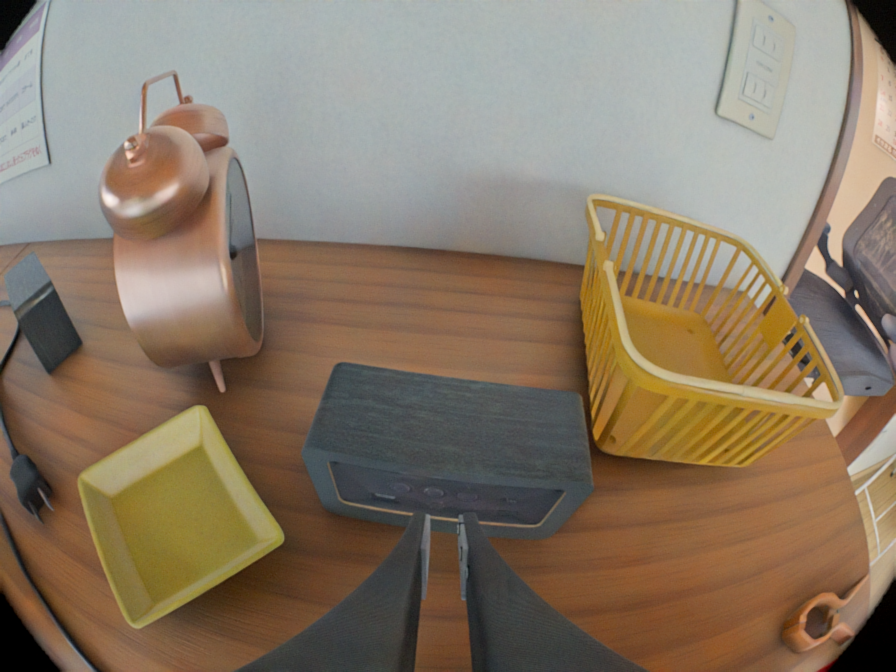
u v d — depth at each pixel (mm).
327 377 219
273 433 187
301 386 212
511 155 279
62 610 78
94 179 278
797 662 75
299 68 235
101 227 316
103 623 87
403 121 265
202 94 241
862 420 718
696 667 100
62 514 119
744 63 196
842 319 704
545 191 297
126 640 86
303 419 196
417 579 63
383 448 124
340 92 249
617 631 122
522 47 225
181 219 127
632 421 207
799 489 168
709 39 196
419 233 327
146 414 181
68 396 175
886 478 823
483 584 57
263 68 233
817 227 275
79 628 76
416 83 246
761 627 106
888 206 565
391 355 236
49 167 258
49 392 172
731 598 125
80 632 75
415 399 140
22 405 157
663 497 173
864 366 527
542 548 154
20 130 211
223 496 152
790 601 112
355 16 212
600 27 208
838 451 186
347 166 288
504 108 256
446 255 325
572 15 205
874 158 653
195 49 214
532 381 230
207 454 166
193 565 123
